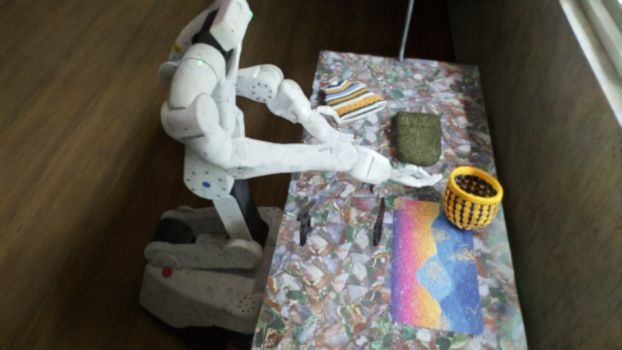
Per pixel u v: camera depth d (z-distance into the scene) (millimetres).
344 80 2044
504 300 1340
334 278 1379
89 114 3106
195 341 1996
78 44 3669
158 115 3110
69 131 2991
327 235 1483
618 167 1349
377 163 1393
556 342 1602
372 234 1488
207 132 1069
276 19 3979
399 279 1377
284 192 2669
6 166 2776
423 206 1565
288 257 1426
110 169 2772
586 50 1620
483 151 1753
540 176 1857
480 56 2907
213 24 1119
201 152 1169
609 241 1355
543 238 1775
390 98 1963
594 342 1381
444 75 2079
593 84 1534
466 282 1374
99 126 3027
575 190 1575
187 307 1860
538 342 1734
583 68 1610
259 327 1274
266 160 1298
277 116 3121
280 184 2710
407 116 1815
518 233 2018
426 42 3765
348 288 1357
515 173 2123
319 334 1263
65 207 2574
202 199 2625
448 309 1315
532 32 2103
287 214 1538
